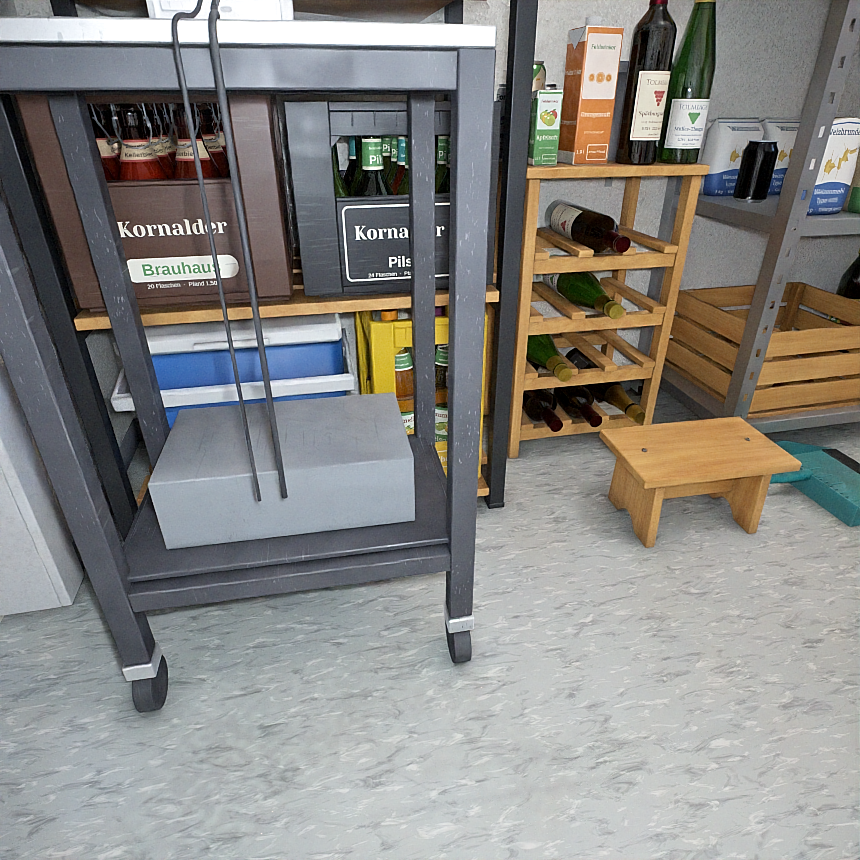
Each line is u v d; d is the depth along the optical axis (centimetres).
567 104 105.6
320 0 79.1
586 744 72.9
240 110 74.8
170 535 70.9
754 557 103.1
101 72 43.4
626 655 84.7
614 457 132.4
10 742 72.9
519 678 81.4
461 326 58.7
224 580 69.5
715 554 103.8
